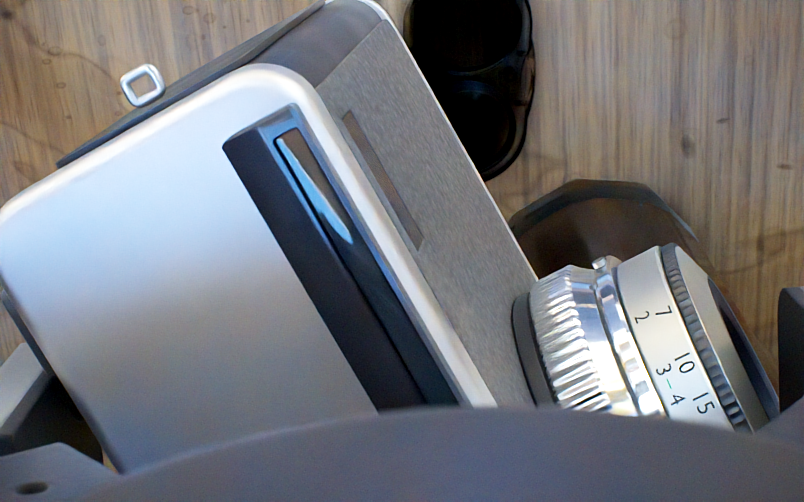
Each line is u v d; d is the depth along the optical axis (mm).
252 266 157
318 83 163
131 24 520
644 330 179
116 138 157
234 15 523
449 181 195
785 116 562
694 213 579
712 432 60
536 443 57
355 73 176
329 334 158
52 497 115
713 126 561
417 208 173
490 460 55
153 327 159
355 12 202
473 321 171
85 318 160
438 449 57
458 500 52
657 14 537
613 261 194
